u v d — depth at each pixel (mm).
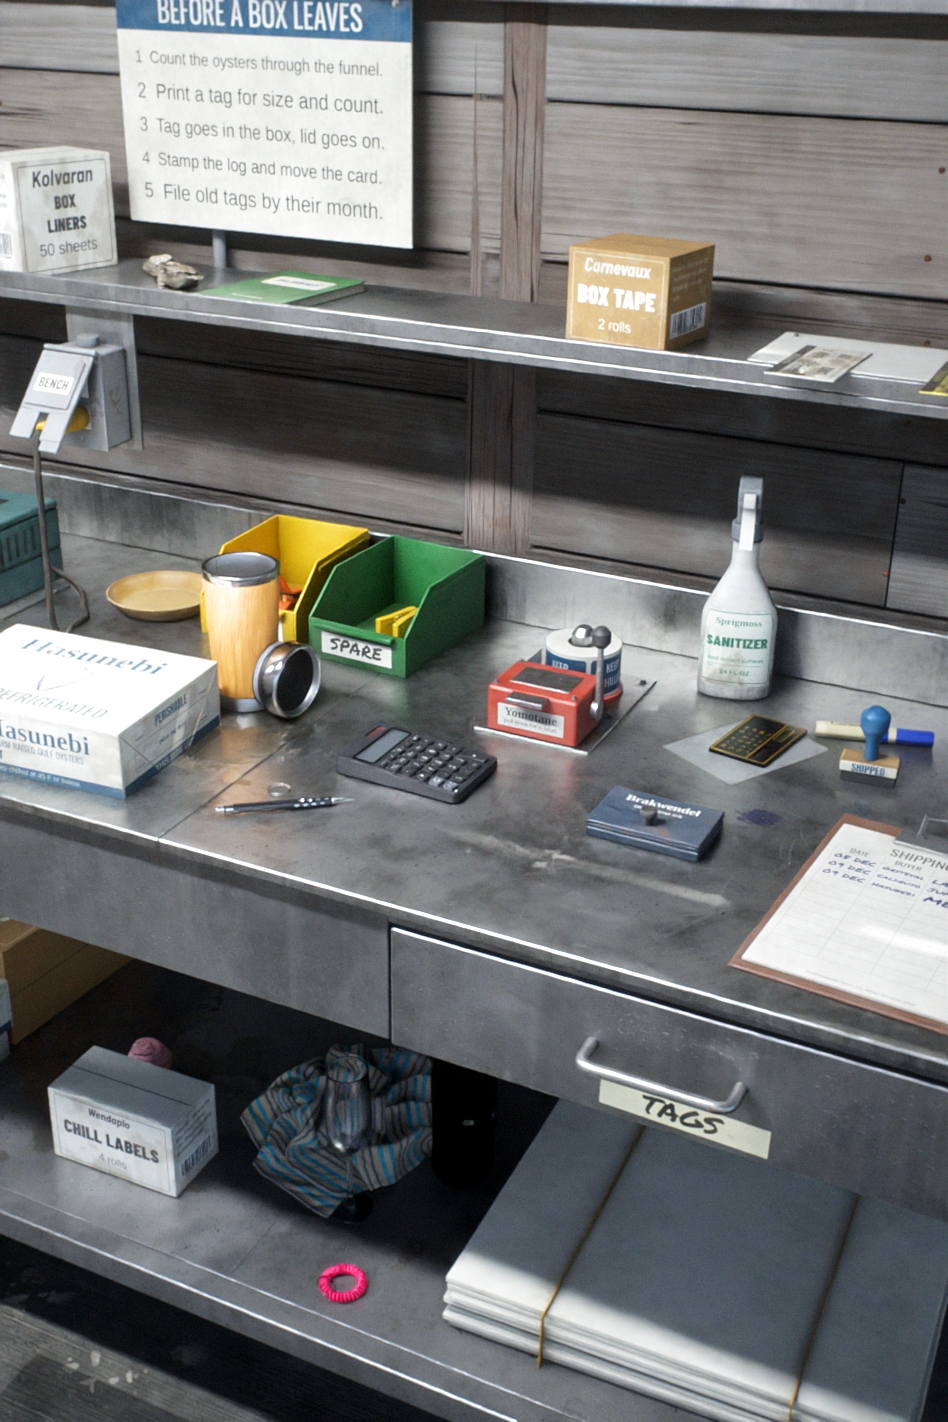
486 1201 2074
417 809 1681
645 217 1906
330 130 1977
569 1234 1924
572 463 2070
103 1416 2058
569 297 1755
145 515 2353
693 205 1876
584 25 1853
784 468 1948
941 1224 1949
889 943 1457
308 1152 2145
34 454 1909
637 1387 1796
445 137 1978
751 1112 1428
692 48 1810
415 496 2192
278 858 1588
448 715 1885
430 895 1531
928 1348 1778
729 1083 1426
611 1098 1492
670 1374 1765
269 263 2154
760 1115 1425
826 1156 1410
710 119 1831
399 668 1974
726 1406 1754
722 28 1788
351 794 1708
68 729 1679
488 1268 1873
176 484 2372
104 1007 2435
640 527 2062
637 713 1898
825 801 1710
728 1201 1978
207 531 2314
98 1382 2106
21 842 1727
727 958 1443
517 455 2094
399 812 1675
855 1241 1921
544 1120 2217
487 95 1937
